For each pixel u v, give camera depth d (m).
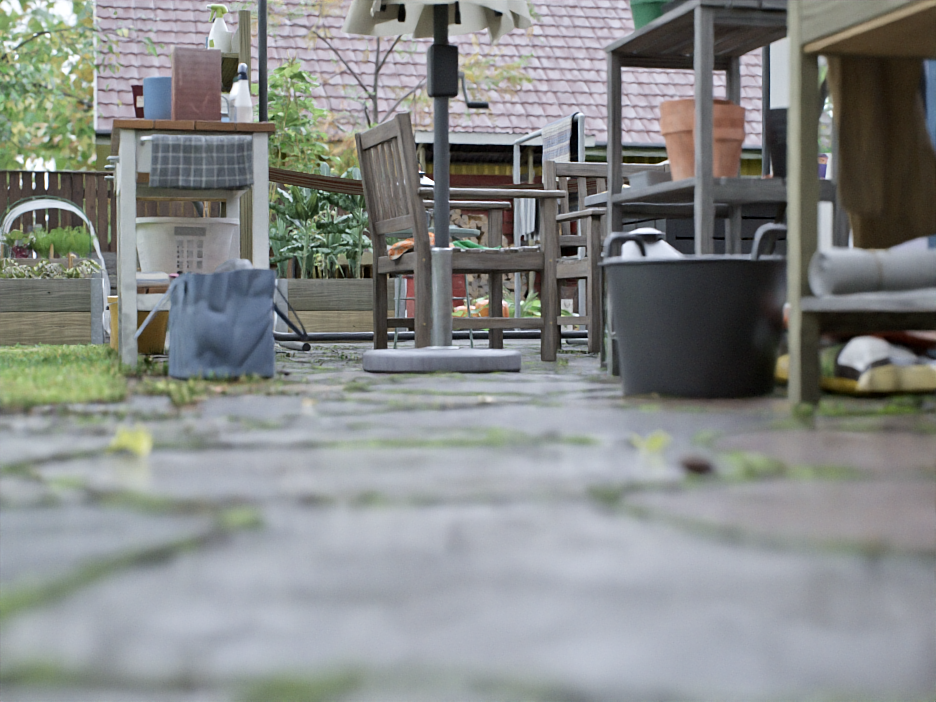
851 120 2.965
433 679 0.724
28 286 8.743
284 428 2.337
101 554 1.126
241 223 5.912
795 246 2.905
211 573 1.042
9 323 8.722
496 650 0.803
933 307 2.436
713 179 3.639
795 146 2.901
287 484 1.594
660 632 0.844
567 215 6.847
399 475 1.675
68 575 1.033
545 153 10.294
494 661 0.778
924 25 2.620
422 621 0.878
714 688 0.719
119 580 1.018
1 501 1.424
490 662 0.776
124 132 4.696
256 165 4.796
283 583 1.002
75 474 1.702
